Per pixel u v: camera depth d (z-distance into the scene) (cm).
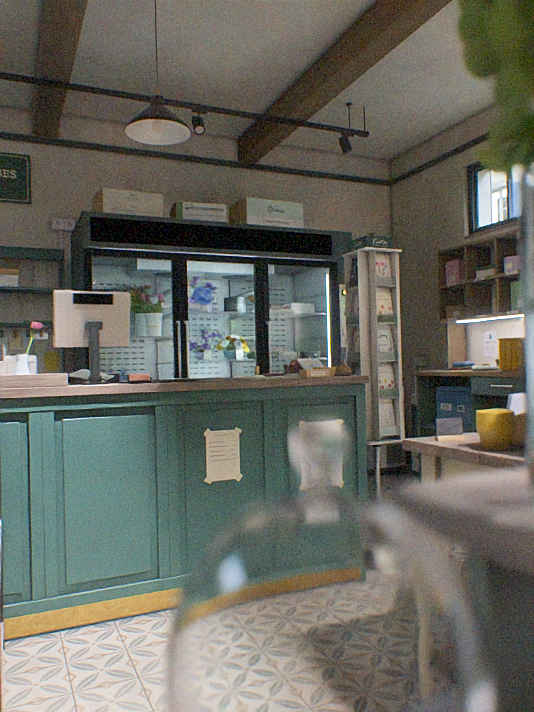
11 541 216.1
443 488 38.7
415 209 555.3
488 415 131.8
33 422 219.4
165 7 330.2
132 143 486.3
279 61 392.1
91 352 241.4
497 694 33.8
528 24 34.3
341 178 564.5
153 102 269.7
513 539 30.1
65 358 461.7
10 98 435.8
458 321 468.8
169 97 440.5
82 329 244.7
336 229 563.7
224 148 519.0
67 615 222.4
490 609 33.8
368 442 302.1
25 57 379.2
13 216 448.5
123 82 415.6
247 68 400.3
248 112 422.6
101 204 419.9
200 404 246.9
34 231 454.3
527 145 37.2
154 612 235.8
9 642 213.5
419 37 367.2
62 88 373.7
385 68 405.0
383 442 303.2
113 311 248.1
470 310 457.2
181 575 241.0
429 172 536.2
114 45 367.7
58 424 224.0
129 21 342.7
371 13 332.5
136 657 200.2
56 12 299.3
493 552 31.4
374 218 581.5
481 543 32.2
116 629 222.0
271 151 537.5
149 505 237.0
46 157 458.9
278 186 539.6
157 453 238.0
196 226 424.0
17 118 451.0
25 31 350.2
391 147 554.7
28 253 425.3
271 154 537.4
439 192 524.5
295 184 546.8
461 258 493.7
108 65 391.8
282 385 259.5
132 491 234.3
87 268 392.8
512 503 34.2
